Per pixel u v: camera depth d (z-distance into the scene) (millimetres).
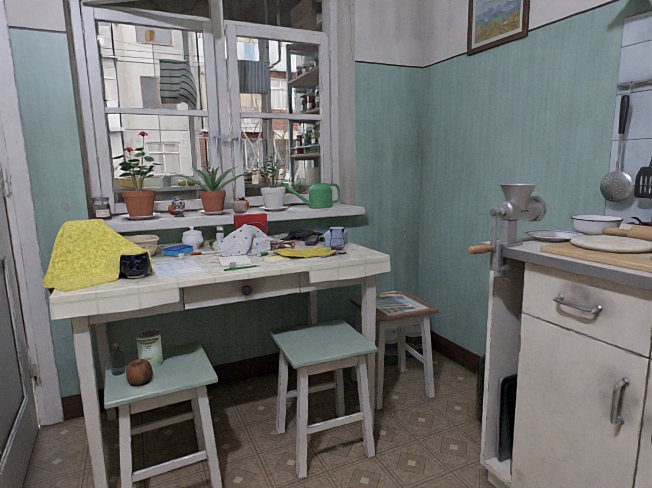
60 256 1311
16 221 1666
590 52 1509
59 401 1820
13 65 1580
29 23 1587
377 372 1869
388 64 2253
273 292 1463
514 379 1406
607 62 1459
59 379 1816
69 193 1726
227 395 2031
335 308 2348
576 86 1566
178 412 1897
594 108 1514
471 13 1975
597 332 992
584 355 1026
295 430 1752
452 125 2178
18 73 1596
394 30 2237
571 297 1044
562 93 1618
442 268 2352
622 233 1205
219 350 2100
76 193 1737
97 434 1279
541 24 1672
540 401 1155
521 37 1749
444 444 1646
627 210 1434
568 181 1629
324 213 2120
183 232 1783
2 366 1392
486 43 1922
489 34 1902
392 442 1664
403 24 2255
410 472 1500
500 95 1884
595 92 1505
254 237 1731
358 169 2274
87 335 1225
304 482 1462
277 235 2093
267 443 1672
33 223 1681
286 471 1516
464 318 2227
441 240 2338
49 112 1656
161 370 1364
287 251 1571
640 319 903
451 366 2280
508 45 1822
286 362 1670
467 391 2026
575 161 1596
